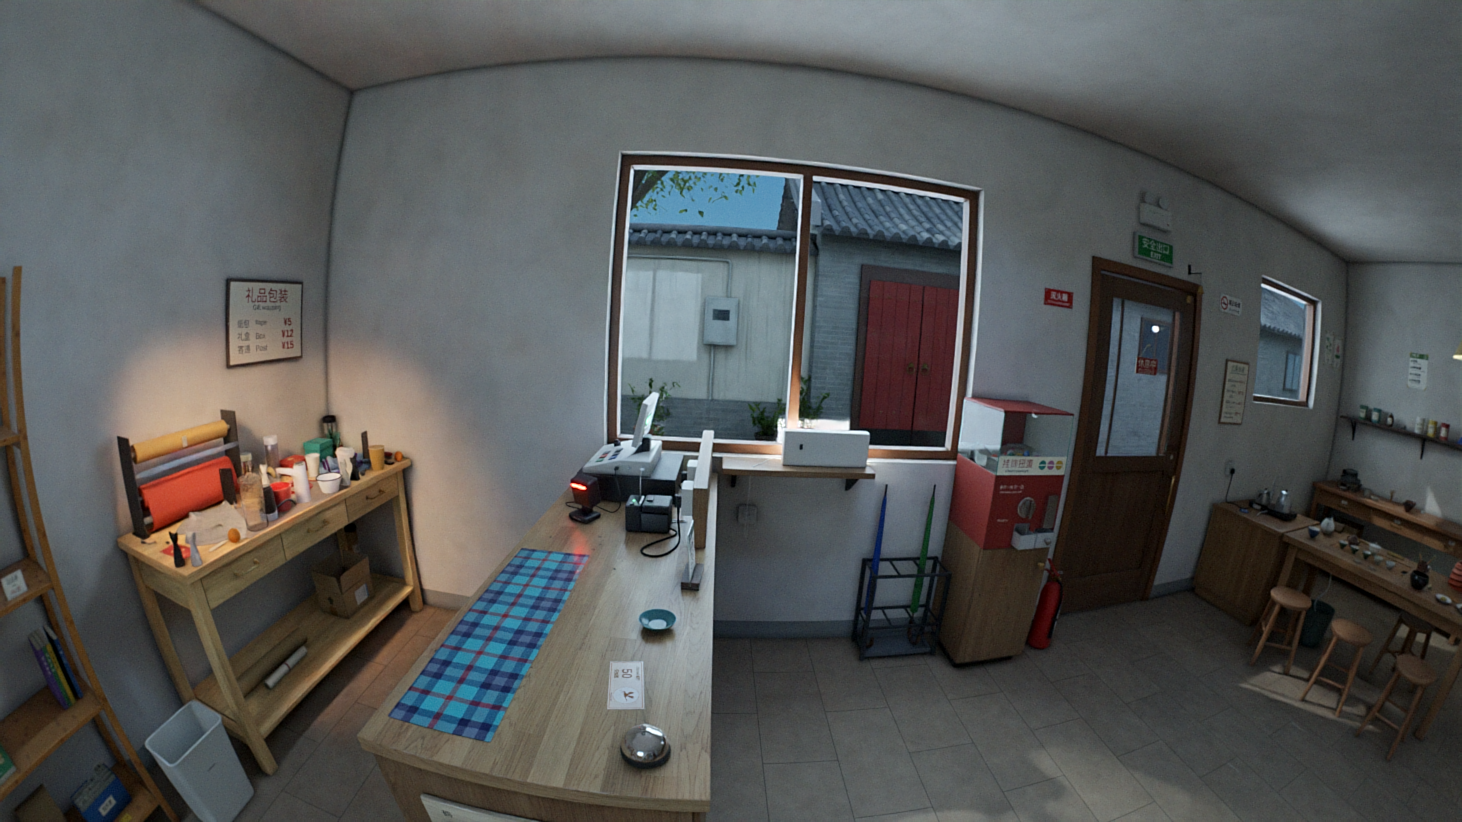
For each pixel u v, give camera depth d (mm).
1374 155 1138
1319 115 1168
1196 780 1246
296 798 912
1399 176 1124
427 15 1427
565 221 2163
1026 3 1352
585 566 1358
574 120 2089
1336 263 2644
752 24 1781
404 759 581
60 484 485
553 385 2272
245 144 1259
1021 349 2449
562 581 1253
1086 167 2331
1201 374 2599
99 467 681
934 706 2013
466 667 836
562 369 2265
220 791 662
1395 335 2157
